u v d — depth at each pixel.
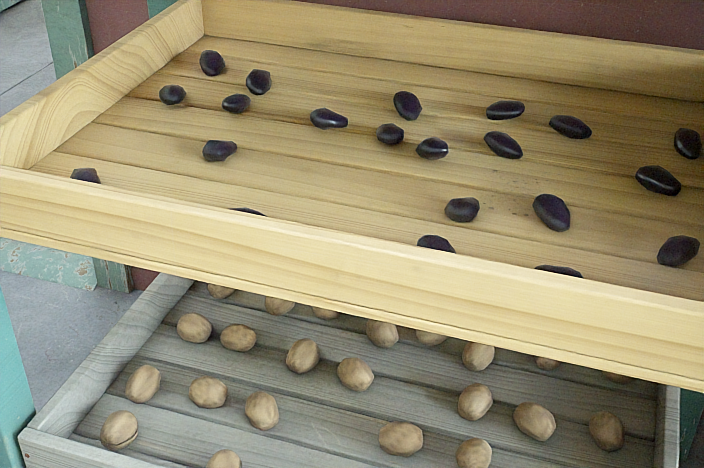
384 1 0.823
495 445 0.728
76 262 1.188
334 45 0.790
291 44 0.805
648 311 0.424
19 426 0.689
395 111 0.694
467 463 0.686
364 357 0.816
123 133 0.661
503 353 0.822
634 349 0.438
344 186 0.596
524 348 0.461
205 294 0.896
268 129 0.667
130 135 0.658
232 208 0.550
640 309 0.424
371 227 0.552
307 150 0.639
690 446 0.900
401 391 0.778
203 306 0.879
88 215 0.516
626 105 0.707
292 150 0.639
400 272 0.461
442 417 0.752
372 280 0.471
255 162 0.624
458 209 0.546
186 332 0.821
